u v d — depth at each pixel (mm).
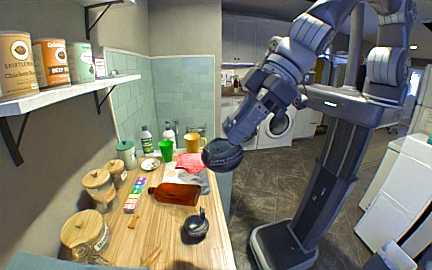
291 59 210
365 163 1968
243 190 1732
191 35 1508
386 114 305
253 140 2533
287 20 2567
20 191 224
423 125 1014
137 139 1104
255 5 2094
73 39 427
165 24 1430
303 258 751
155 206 516
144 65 1316
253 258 910
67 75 267
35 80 184
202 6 1410
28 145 267
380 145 2456
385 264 544
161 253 352
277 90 205
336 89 517
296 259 754
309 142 2809
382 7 220
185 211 501
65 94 225
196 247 377
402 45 233
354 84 482
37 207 262
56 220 313
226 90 2195
